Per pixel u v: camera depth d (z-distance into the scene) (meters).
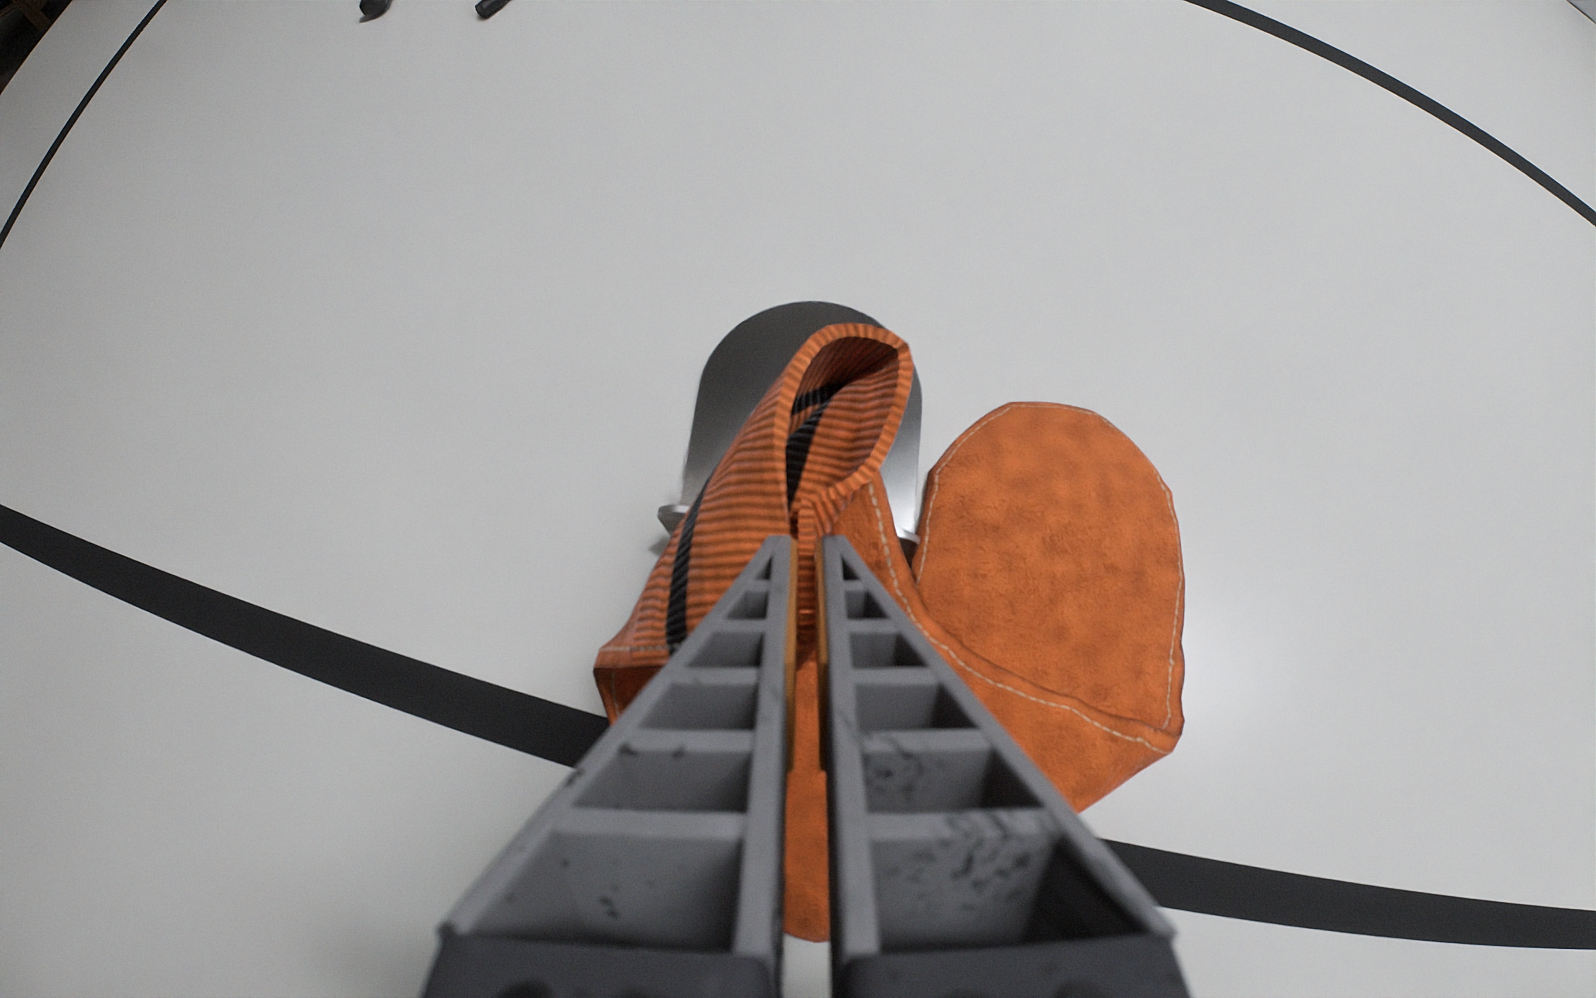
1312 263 0.214
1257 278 0.212
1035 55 0.231
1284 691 0.189
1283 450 0.202
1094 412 0.199
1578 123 0.237
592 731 0.192
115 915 0.184
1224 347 0.208
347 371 0.214
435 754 0.192
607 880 0.065
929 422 0.205
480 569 0.201
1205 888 0.180
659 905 0.067
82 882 0.186
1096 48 0.232
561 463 0.206
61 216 0.244
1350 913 0.176
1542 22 0.258
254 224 0.229
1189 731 0.188
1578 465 0.199
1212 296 0.211
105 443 0.215
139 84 0.260
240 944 0.183
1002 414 0.198
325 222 0.227
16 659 0.201
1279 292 0.211
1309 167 0.222
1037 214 0.217
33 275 0.238
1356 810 0.182
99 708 0.197
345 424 0.211
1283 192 0.219
